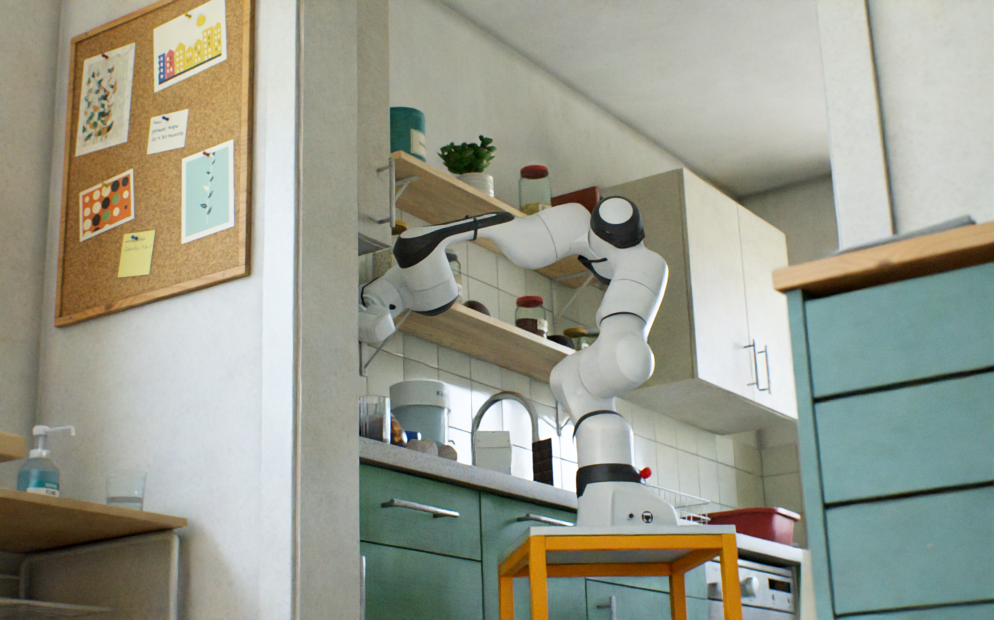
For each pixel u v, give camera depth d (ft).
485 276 14.218
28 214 9.805
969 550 4.527
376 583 8.973
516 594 10.185
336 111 9.107
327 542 8.251
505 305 14.411
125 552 8.802
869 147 6.693
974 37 6.586
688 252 15.668
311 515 8.186
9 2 10.030
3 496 7.452
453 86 14.467
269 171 8.811
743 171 18.891
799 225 19.169
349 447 8.572
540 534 8.728
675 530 8.863
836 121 6.815
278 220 8.674
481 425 13.660
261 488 8.257
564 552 9.404
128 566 8.760
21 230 9.730
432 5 14.442
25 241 9.739
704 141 17.959
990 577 4.473
